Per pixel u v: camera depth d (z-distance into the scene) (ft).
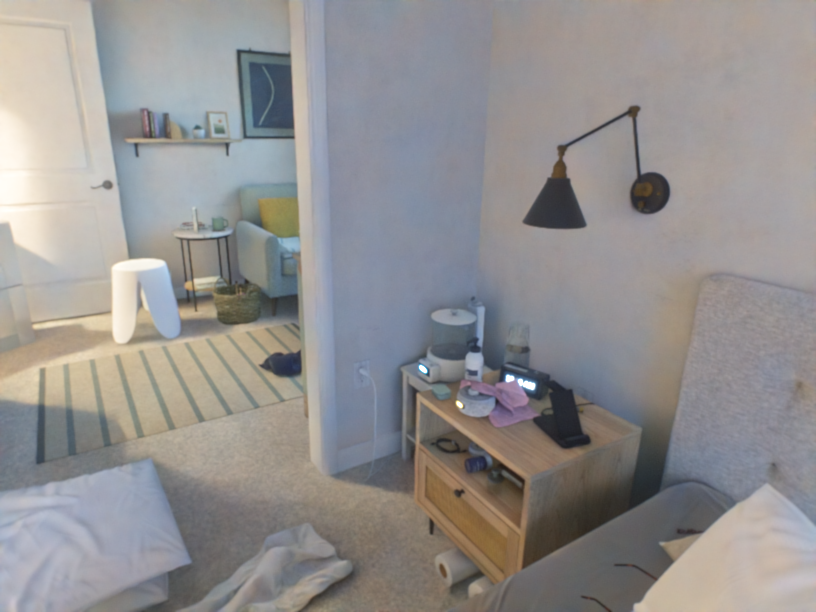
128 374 9.707
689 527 4.022
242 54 13.224
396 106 6.125
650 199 5.032
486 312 7.461
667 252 5.052
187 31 12.503
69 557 4.465
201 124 13.207
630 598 3.400
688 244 4.868
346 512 6.343
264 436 7.869
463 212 7.065
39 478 6.853
